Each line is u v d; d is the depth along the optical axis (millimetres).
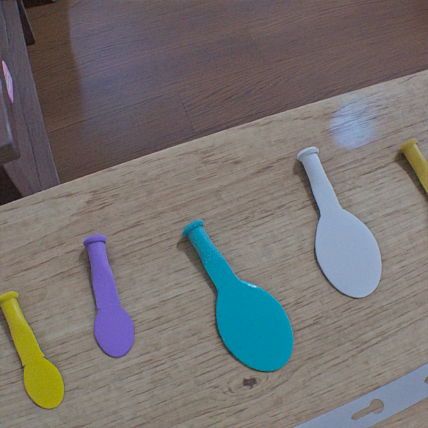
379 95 479
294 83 1402
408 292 409
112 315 396
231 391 380
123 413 373
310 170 435
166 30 1466
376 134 463
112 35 1459
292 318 401
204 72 1411
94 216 430
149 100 1376
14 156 429
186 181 443
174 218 431
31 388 374
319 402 377
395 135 463
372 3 1524
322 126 465
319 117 468
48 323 397
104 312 396
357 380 383
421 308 404
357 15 1503
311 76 1412
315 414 374
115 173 445
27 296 404
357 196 440
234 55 1434
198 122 1352
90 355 389
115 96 1380
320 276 414
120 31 1465
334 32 1474
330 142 459
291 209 435
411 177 447
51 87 1392
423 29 1492
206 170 447
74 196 437
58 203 434
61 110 1364
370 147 458
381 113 471
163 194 438
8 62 1179
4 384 378
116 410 374
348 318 401
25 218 429
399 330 398
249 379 384
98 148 1322
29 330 388
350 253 416
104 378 382
